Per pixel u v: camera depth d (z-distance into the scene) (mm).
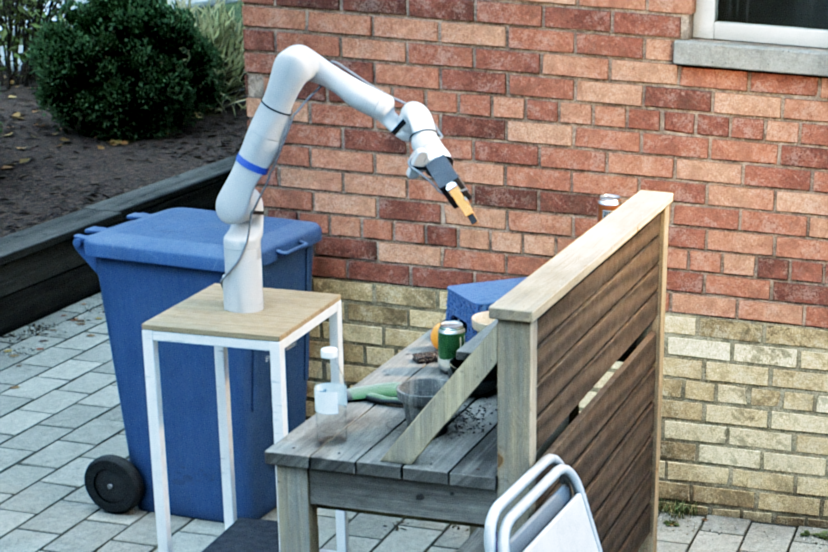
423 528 5165
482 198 5185
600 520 3963
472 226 5227
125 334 4913
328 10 5072
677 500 5401
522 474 3264
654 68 4970
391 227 5263
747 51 4881
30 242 6946
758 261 5114
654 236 4225
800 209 5042
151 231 4887
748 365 5234
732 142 5006
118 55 9405
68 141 9425
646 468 4434
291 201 5285
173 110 9704
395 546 5014
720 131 5002
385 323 5373
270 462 3327
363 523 5166
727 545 5183
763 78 4929
